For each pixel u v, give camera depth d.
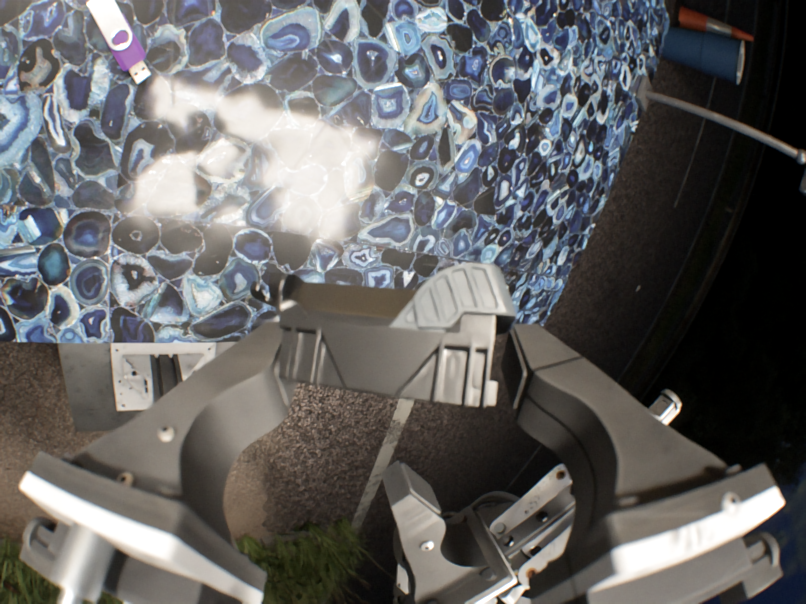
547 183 0.514
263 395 0.087
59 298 0.203
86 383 0.523
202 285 0.286
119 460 0.056
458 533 0.138
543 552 0.131
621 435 0.065
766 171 12.631
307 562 2.315
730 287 14.857
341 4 0.223
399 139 0.328
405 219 0.387
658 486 0.052
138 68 0.164
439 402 0.081
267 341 0.096
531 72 0.375
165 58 0.176
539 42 0.355
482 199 0.444
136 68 0.163
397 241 0.397
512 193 0.474
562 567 0.051
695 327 16.197
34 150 0.145
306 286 0.103
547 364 0.087
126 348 0.547
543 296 0.710
